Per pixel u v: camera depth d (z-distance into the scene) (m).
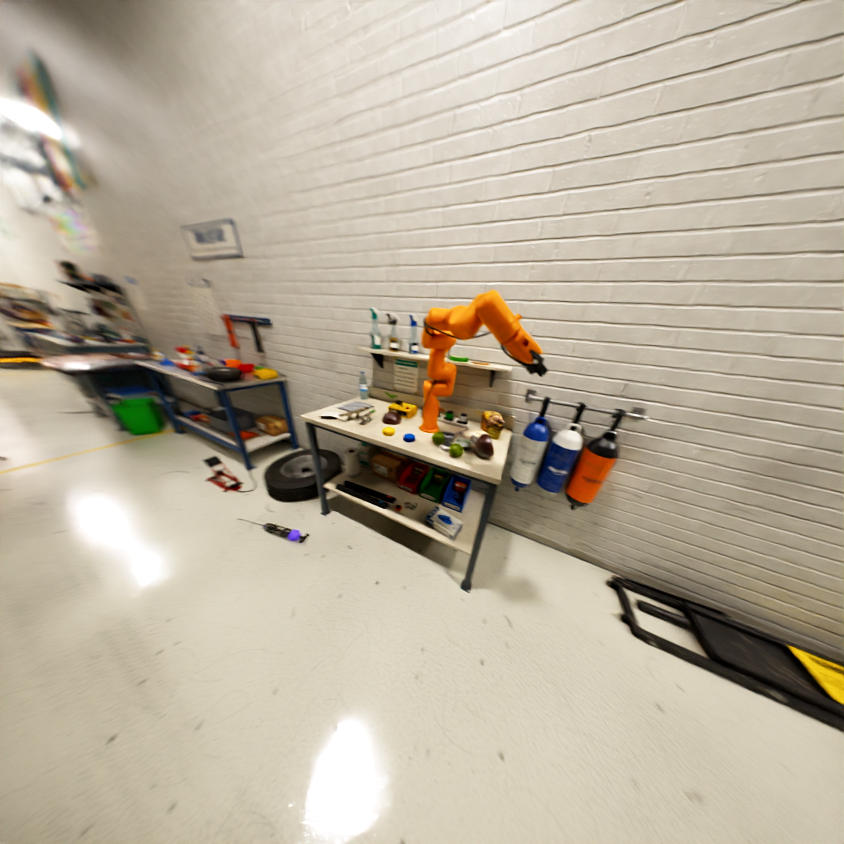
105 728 0.776
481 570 1.418
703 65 0.712
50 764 0.707
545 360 1.205
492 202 1.059
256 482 1.992
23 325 4.339
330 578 1.296
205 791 0.689
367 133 1.174
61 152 2.453
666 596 1.326
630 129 0.816
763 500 1.033
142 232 2.394
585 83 0.822
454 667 0.994
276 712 0.838
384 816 0.677
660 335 0.979
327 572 1.325
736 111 0.717
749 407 0.944
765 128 0.706
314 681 0.919
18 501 1.597
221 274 2.091
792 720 0.933
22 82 2.303
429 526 1.356
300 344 1.979
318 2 1.064
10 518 1.470
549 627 1.164
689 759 0.820
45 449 2.167
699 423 1.030
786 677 1.018
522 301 1.152
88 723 0.782
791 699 0.963
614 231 0.925
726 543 1.156
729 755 0.836
